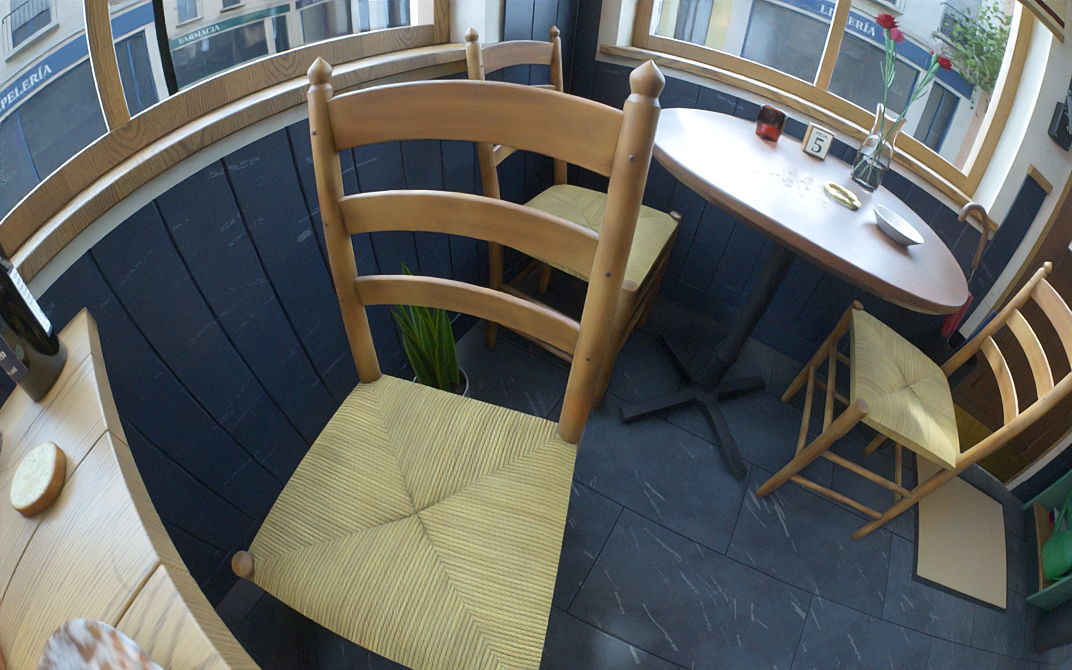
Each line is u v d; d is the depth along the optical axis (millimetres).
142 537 120
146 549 116
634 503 916
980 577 635
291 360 661
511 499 465
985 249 611
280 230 525
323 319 700
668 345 1227
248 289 514
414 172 737
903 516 858
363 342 519
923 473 952
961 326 785
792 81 816
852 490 934
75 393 162
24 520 79
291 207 524
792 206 429
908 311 904
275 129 434
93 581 89
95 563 96
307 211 559
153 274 346
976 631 508
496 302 445
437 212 389
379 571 389
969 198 616
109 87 201
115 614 84
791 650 644
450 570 408
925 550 760
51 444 117
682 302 1418
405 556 410
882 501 901
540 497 468
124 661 63
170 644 90
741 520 886
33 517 86
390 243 779
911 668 519
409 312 948
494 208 370
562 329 434
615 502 917
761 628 693
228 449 575
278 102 389
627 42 968
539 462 503
